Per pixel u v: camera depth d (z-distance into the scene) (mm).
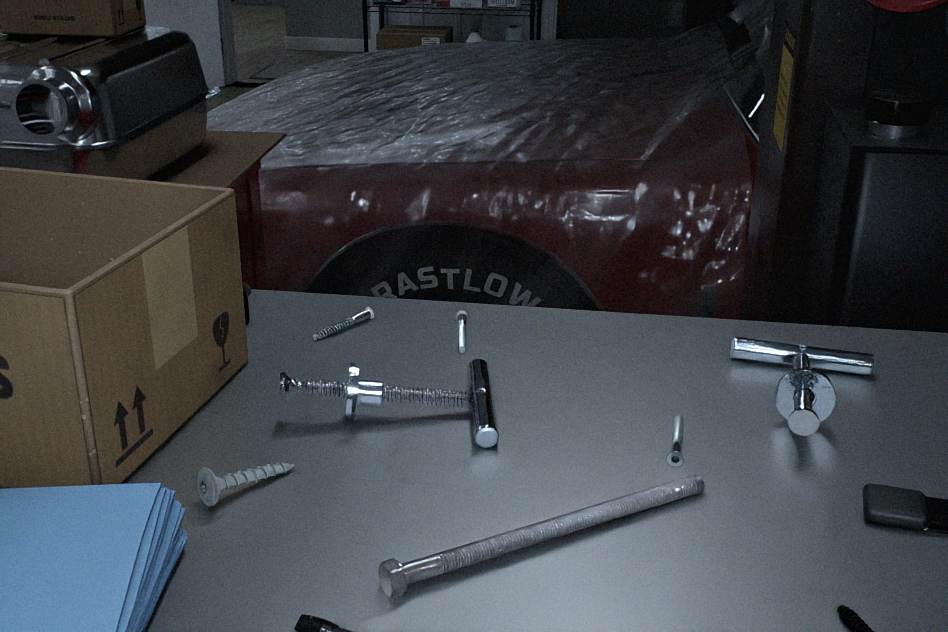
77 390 520
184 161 1685
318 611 472
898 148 973
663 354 709
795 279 1243
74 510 492
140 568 459
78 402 522
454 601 479
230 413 634
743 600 481
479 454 593
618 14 7673
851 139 995
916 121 991
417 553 511
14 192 686
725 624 466
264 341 724
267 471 564
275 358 701
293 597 481
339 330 737
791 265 1237
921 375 684
